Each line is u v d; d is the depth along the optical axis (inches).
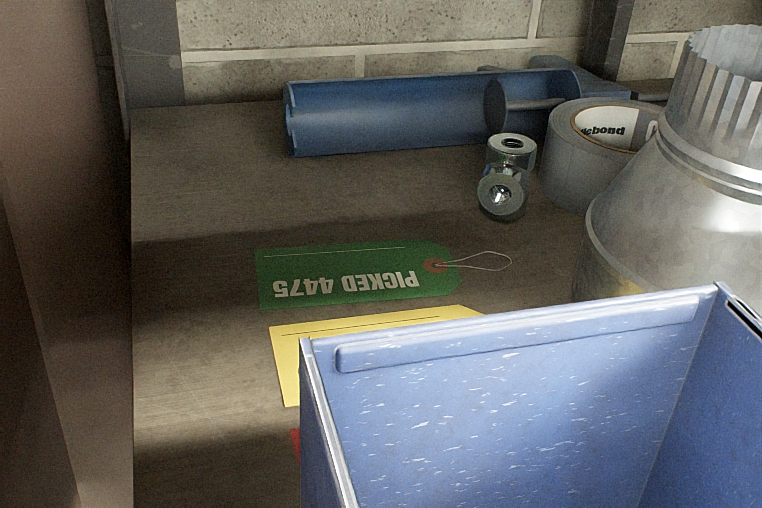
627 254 15.40
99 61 26.14
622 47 28.37
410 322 16.57
